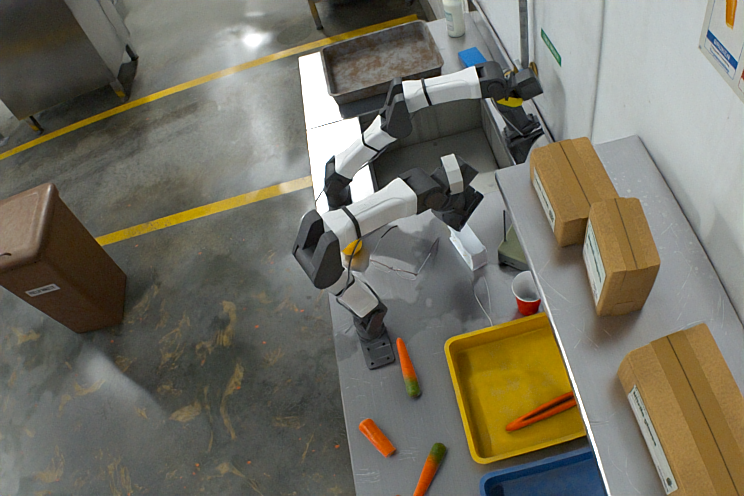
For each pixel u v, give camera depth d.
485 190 1.795
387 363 1.315
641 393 0.618
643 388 0.612
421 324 1.361
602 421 0.671
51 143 3.726
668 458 0.567
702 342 0.623
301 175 2.952
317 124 1.848
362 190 1.643
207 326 2.543
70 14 3.115
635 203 0.695
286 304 2.519
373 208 1.044
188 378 2.406
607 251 0.666
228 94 3.509
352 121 1.820
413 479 1.152
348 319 1.413
